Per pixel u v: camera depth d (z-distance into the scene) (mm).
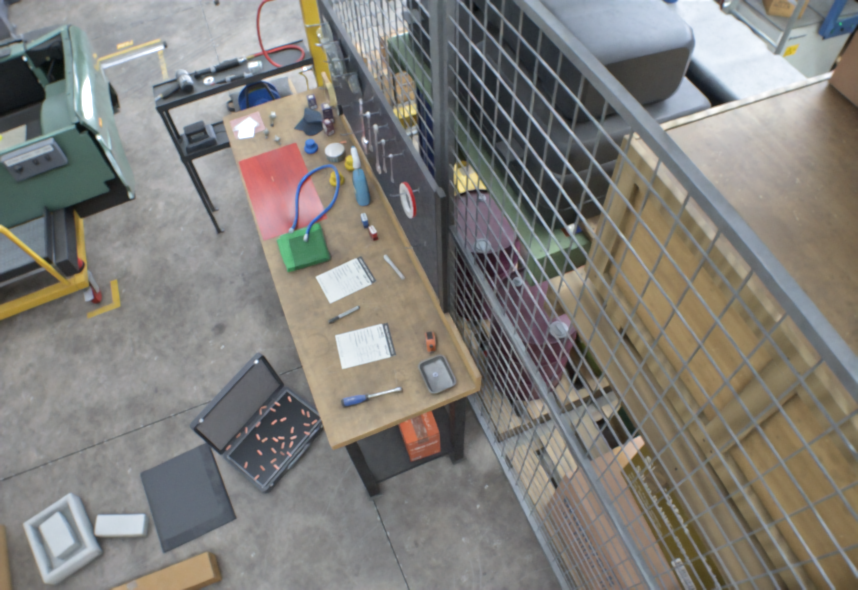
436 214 1810
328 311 2352
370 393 2165
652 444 1367
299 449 2932
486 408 2936
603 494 1626
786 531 1115
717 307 1109
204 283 3529
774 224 1055
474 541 2728
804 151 1158
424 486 2872
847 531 944
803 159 1145
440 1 1433
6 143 3599
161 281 3543
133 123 4336
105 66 4749
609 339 1518
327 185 2709
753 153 1153
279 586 2623
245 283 3523
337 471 2917
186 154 3218
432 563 2677
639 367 1173
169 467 2921
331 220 2598
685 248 1143
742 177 1118
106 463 2933
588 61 955
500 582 2626
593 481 1656
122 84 4606
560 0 1451
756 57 1814
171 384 3175
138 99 4490
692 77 1811
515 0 1089
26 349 3299
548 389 1773
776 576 1195
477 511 2803
